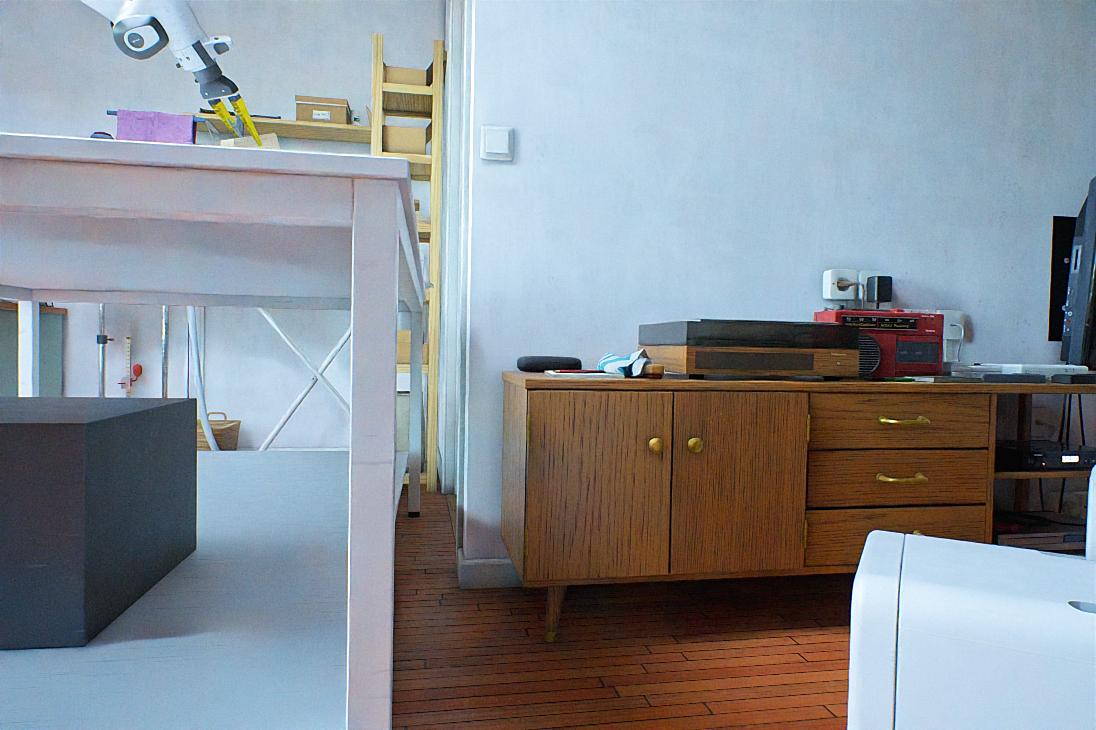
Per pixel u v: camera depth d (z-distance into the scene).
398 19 3.638
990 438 1.604
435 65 2.881
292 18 3.541
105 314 3.423
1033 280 2.072
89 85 3.379
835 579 1.905
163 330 3.008
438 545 2.151
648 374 1.505
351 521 0.661
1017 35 2.036
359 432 0.660
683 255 1.866
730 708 1.207
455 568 1.932
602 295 1.828
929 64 1.985
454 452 2.890
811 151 1.926
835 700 1.242
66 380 3.400
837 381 1.544
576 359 1.712
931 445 1.573
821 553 1.530
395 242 0.660
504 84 1.763
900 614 0.653
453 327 2.873
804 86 1.916
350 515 0.661
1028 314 2.073
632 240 1.838
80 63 3.369
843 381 1.551
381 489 0.665
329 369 3.628
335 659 0.846
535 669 1.338
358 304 0.656
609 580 1.444
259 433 3.574
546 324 1.802
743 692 1.265
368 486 0.663
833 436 1.527
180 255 1.289
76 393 3.410
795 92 1.912
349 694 0.666
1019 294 2.065
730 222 1.888
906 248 1.990
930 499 1.577
